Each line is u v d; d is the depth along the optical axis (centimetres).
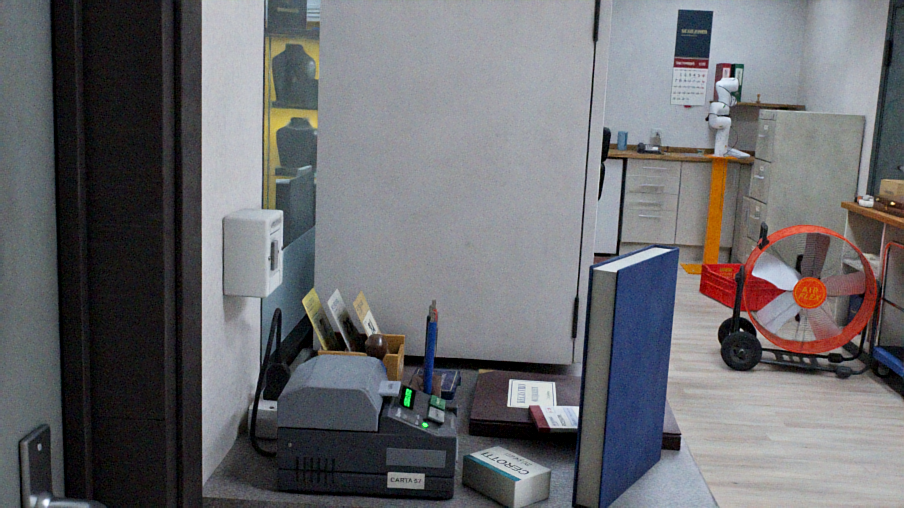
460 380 126.3
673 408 434.9
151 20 76.6
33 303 75.6
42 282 76.9
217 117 92.9
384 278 134.8
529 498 93.8
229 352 101.9
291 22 491.4
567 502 95.0
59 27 75.8
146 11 76.5
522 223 132.4
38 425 77.6
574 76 128.5
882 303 490.7
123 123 78.2
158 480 83.7
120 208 79.5
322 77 130.2
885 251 486.3
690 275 758.4
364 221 133.5
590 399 91.8
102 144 78.6
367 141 131.5
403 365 133.2
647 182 806.0
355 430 92.5
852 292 487.1
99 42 77.1
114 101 77.9
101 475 83.9
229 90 96.5
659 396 103.6
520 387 123.8
